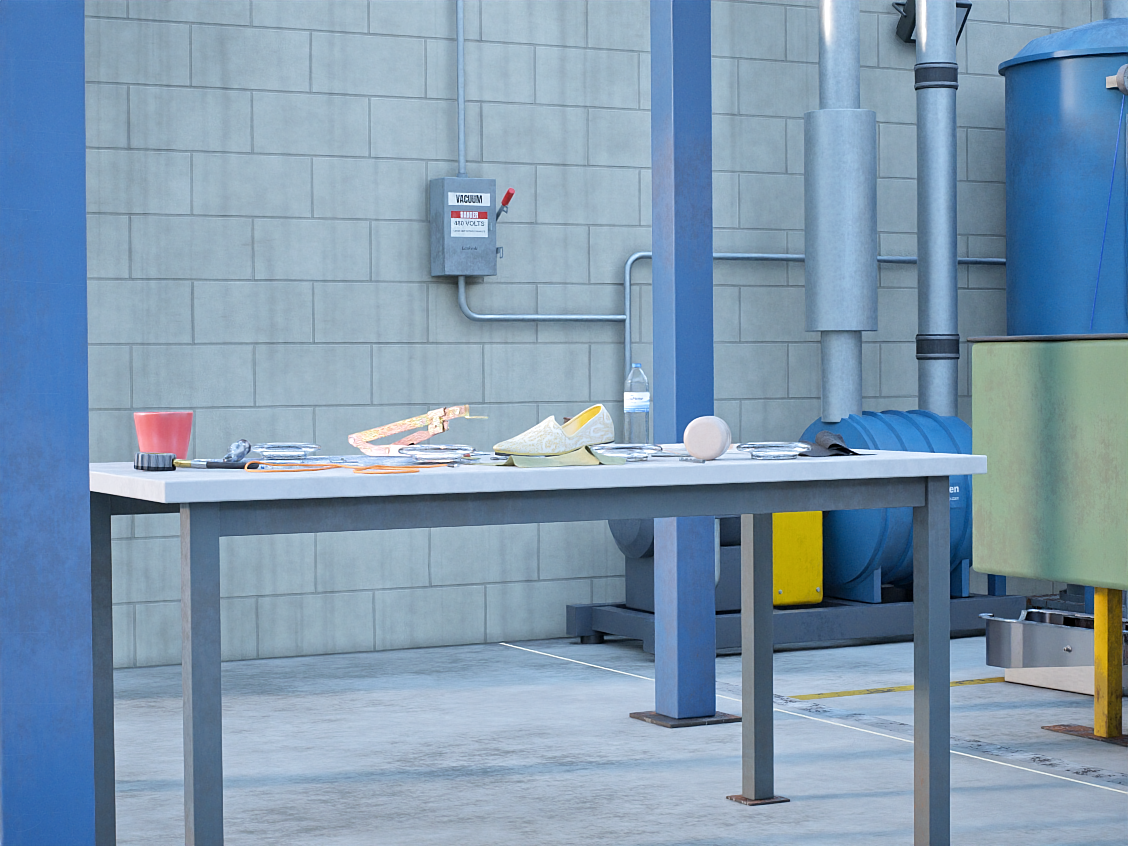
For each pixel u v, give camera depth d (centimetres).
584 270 777.3
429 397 751.3
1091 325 777.5
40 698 278.9
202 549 358.5
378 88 741.1
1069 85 781.5
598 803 481.5
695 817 465.5
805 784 501.1
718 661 712.3
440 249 743.3
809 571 756.1
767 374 812.1
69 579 280.4
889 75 834.5
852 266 763.2
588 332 778.4
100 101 698.4
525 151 766.1
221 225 717.1
